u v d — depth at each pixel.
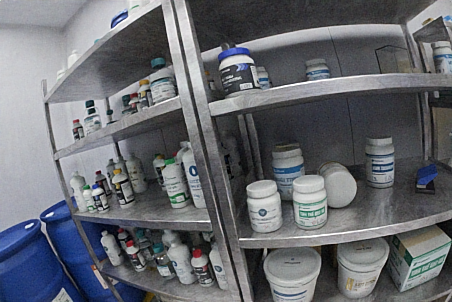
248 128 0.907
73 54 0.744
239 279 0.573
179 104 0.478
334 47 0.728
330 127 0.851
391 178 0.532
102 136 0.611
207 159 0.509
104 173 1.497
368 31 0.627
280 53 0.831
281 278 0.580
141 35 0.557
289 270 0.604
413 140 0.687
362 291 0.521
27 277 0.572
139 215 0.696
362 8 0.445
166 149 1.202
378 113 0.737
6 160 0.902
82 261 0.989
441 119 0.575
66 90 0.745
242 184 0.757
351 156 0.847
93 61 0.603
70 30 1.259
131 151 1.313
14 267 0.522
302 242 0.467
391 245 0.631
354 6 0.443
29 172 1.102
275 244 0.495
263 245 0.508
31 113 1.117
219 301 0.667
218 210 0.532
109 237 0.992
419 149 0.681
